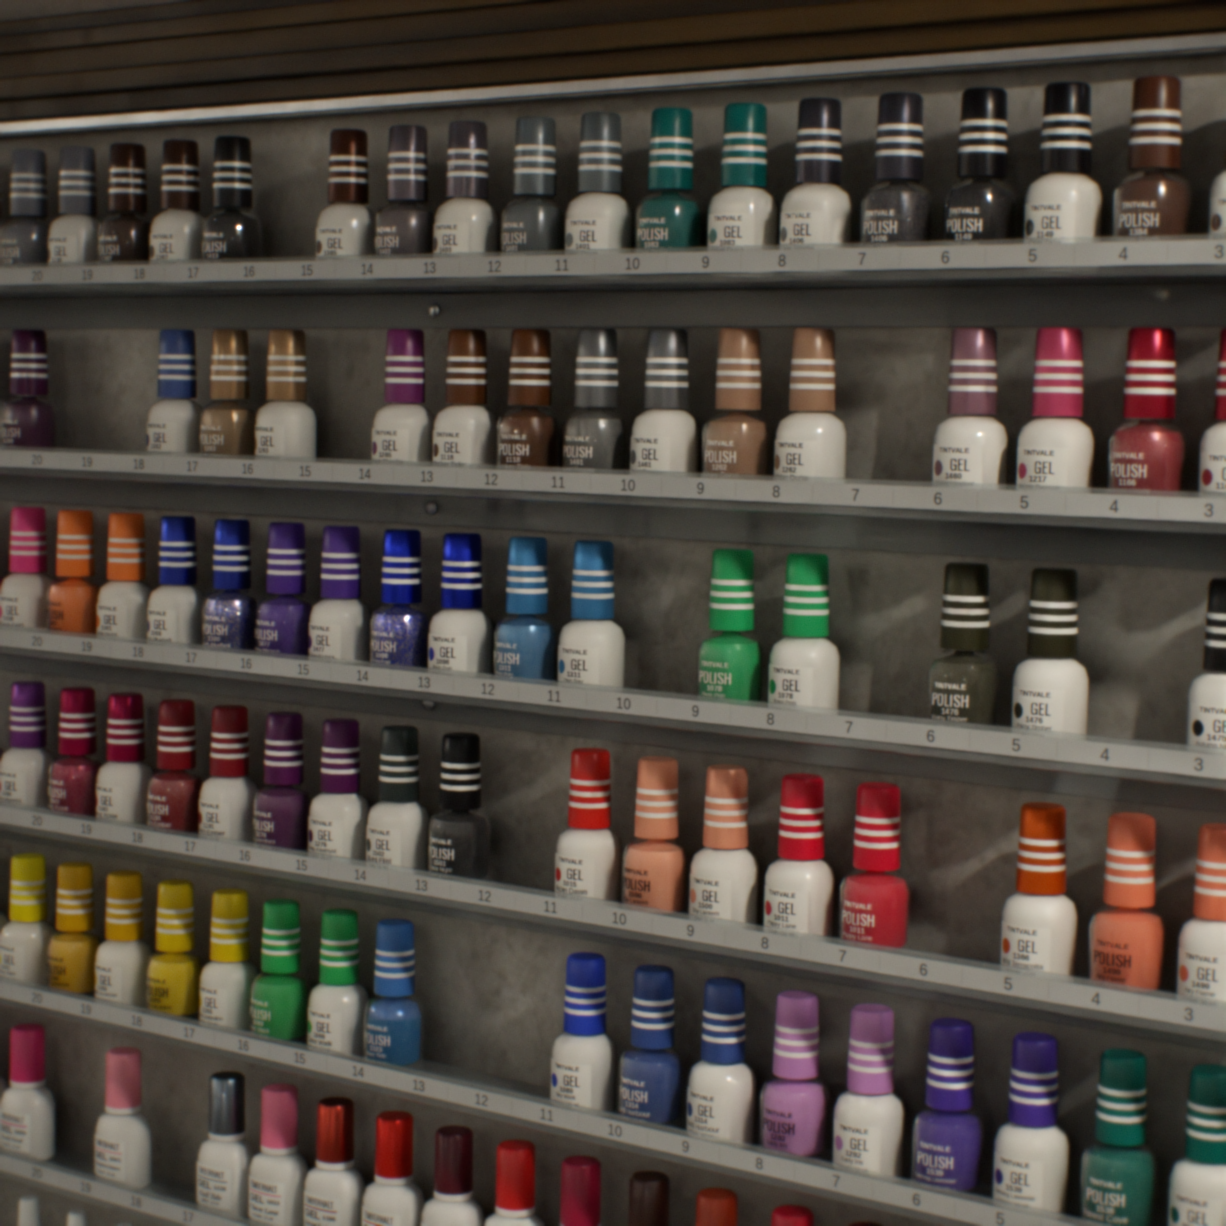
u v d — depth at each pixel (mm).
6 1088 1347
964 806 1015
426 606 1177
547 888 1144
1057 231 936
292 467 1155
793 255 991
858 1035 1014
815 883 1022
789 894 1022
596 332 1072
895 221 977
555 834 1140
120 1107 1276
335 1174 1191
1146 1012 920
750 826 1077
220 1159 1231
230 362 1202
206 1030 1210
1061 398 946
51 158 1311
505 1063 1165
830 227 1000
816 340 1010
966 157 963
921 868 1029
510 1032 1162
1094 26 948
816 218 999
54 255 1259
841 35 1012
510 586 1106
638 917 1054
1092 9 943
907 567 1024
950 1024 995
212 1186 1234
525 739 1147
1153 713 965
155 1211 1238
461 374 1117
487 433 1118
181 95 1233
